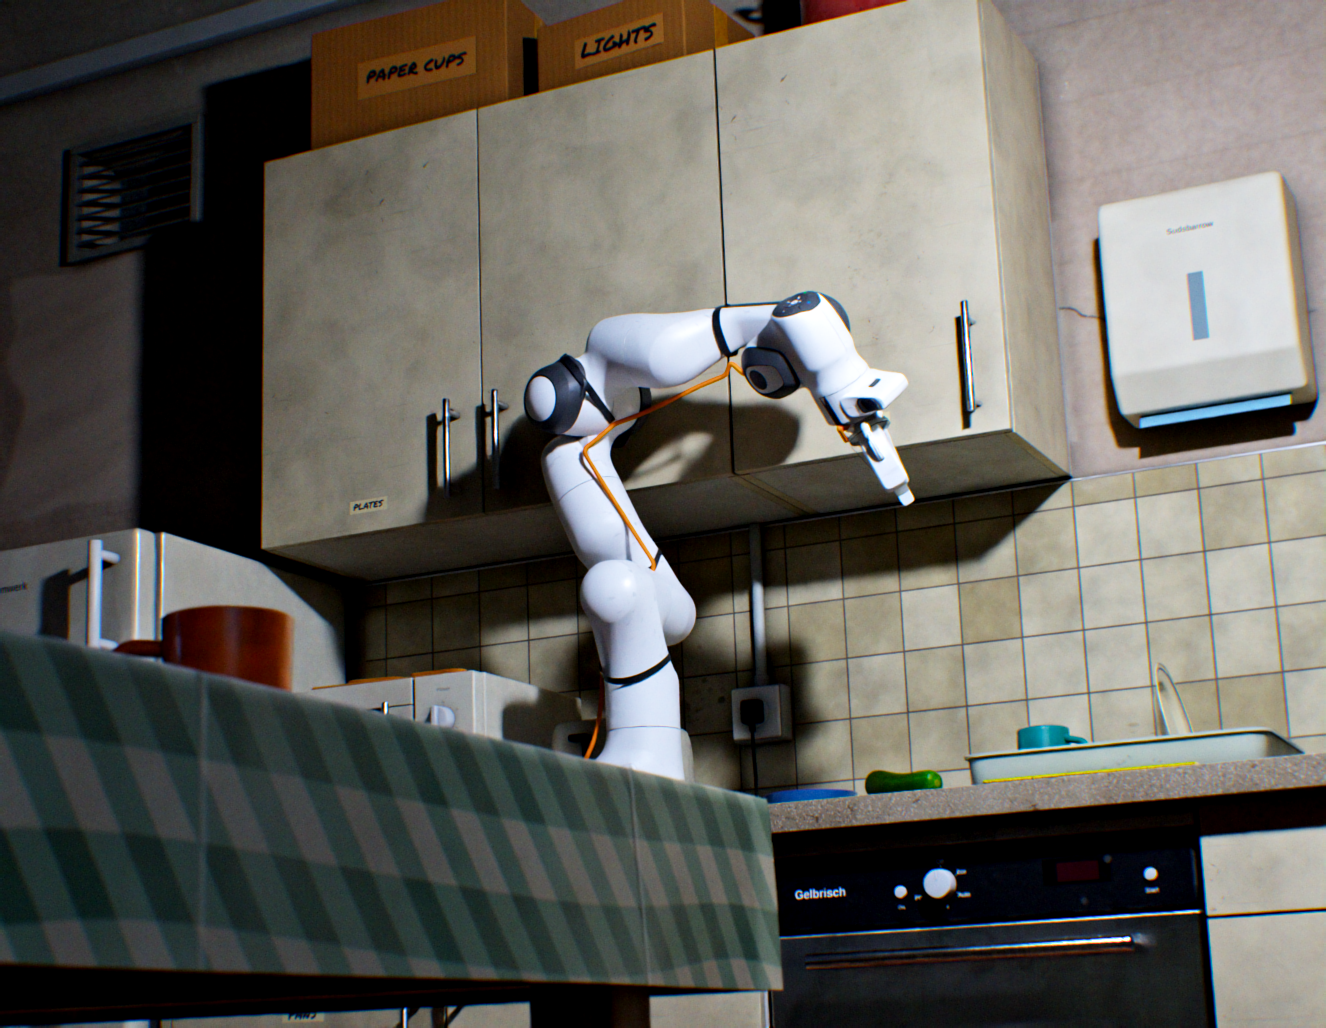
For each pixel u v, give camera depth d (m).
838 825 2.914
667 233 3.554
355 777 1.048
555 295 3.628
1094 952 2.726
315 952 0.997
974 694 3.508
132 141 4.560
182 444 4.355
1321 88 3.455
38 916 0.839
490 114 3.760
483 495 3.617
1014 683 3.482
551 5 4.160
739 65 3.556
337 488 3.750
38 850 0.844
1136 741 2.985
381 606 4.054
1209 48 3.552
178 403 4.380
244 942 0.955
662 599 3.243
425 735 1.113
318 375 3.816
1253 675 3.315
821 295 3.112
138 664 0.918
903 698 3.561
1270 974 2.667
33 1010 1.632
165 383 4.405
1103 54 3.634
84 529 4.426
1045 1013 2.794
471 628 3.957
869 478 3.473
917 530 3.607
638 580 3.194
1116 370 3.371
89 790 0.878
